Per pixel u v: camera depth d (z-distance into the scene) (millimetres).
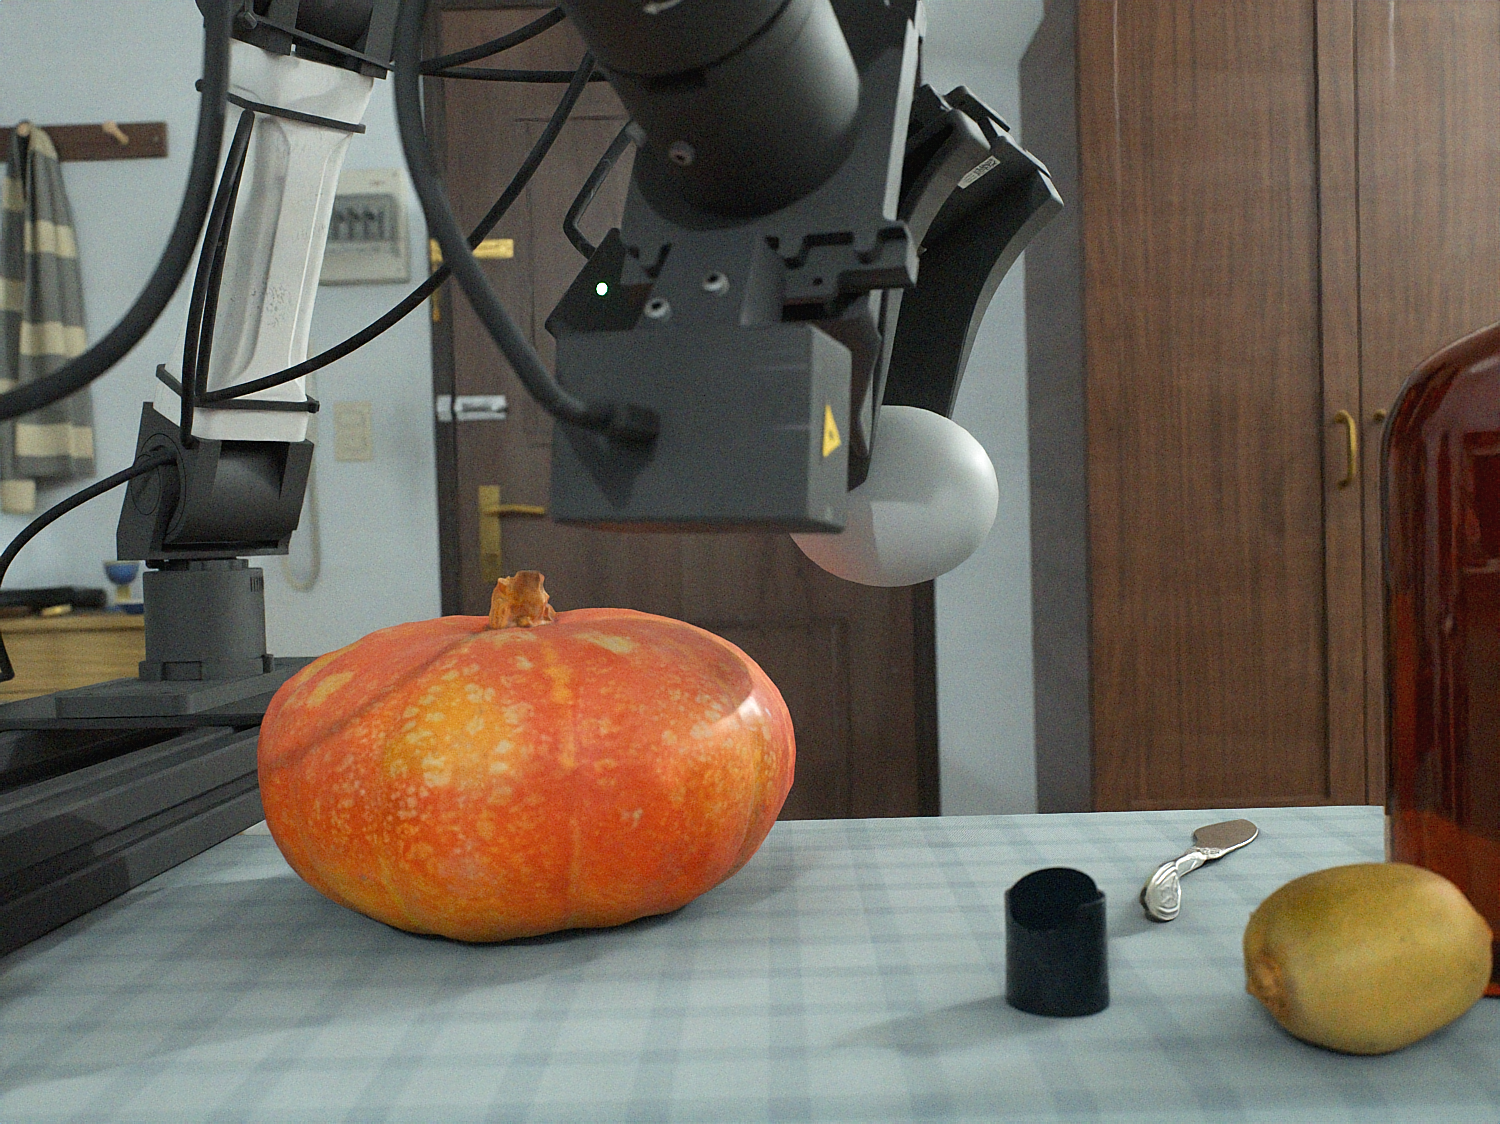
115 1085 352
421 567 2965
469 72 731
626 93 347
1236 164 2384
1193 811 633
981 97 2920
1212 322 2393
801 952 443
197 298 656
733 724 460
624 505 342
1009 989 389
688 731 445
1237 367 2395
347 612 2969
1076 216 2423
